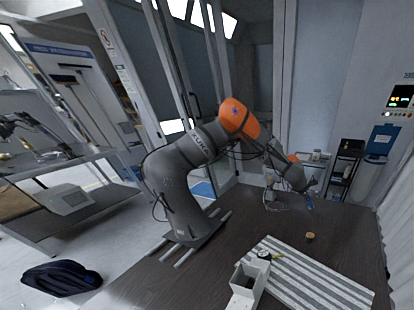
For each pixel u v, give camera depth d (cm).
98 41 626.1
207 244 90.8
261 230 99.8
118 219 242.0
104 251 194.3
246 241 92.6
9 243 204.4
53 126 214.7
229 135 71.5
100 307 64.6
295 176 81.5
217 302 66.1
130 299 67.1
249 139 68.3
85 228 226.4
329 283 72.1
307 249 88.0
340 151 192.3
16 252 193.1
